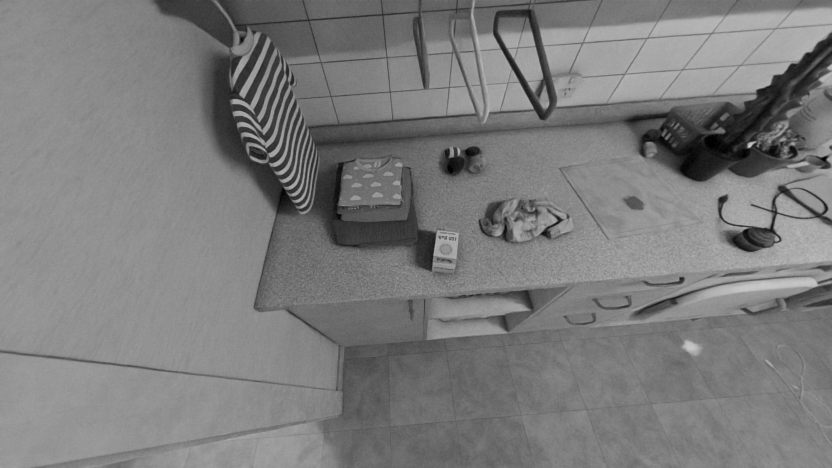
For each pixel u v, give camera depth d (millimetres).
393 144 995
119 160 386
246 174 699
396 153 968
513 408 1312
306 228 803
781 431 1229
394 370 1421
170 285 452
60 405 288
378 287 694
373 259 739
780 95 641
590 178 864
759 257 701
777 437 1218
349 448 1251
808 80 603
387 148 984
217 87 613
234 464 1235
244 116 491
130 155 402
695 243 730
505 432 1263
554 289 910
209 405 492
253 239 707
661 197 813
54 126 316
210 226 555
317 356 1097
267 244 776
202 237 531
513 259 723
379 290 689
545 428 1265
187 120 517
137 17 432
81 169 339
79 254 330
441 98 900
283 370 809
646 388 1337
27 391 265
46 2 318
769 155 787
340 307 838
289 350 858
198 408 467
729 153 775
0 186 270
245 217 680
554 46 789
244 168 693
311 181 795
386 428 1287
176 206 476
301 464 1226
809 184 803
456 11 702
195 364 490
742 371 1362
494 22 679
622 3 712
